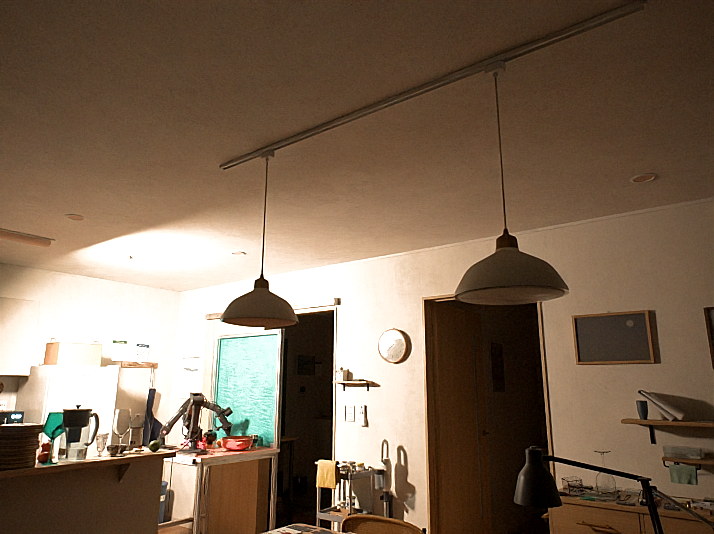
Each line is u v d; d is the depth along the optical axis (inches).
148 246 152.90
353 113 77.35
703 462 100.09
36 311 168.93
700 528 90.00
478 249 143.58
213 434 179.48
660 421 104.83
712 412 104.92
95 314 196.83
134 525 107.25
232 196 112.13
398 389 150.91
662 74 67.80
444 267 149.10
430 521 137.25
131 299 209.39
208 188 107.60
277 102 74.78
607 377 117.86
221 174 100.43
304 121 80.15
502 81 69.46
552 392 124.56
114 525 104.00
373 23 58.40
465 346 165.96
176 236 142.50
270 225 132.44
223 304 207.93
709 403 105.50
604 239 123.80
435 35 60.37
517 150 89.82
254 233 139.47
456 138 85.52
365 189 107.90
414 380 148.22
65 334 187.11
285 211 121.72
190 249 156.15
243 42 61.70
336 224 131.45
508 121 79.97
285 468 264.29
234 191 109.23
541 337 128.27
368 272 165.75
